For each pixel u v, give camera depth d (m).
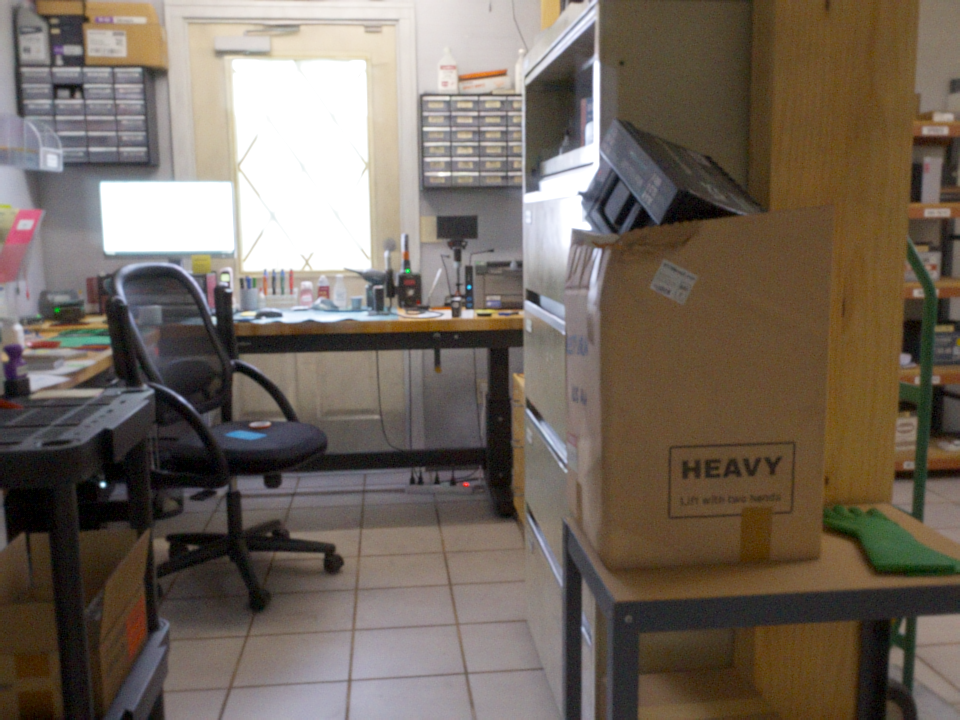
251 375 3.287
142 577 1.611
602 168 1.565
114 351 2.796
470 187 4.072
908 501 3.870
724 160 1.695
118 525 3.684
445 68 4.029
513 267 3.891
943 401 4.588
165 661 1.611
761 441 1.377
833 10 1.558
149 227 3.807
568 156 2.135
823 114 1.583
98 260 4.119
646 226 1.385
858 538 1.505
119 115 3.889
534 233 2.399
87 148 3.964
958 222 4.508
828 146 1.592
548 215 2.188
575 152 2.057
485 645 2.608
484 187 4.078
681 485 1.374
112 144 4.047
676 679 1.606
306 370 4.316
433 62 4.143
